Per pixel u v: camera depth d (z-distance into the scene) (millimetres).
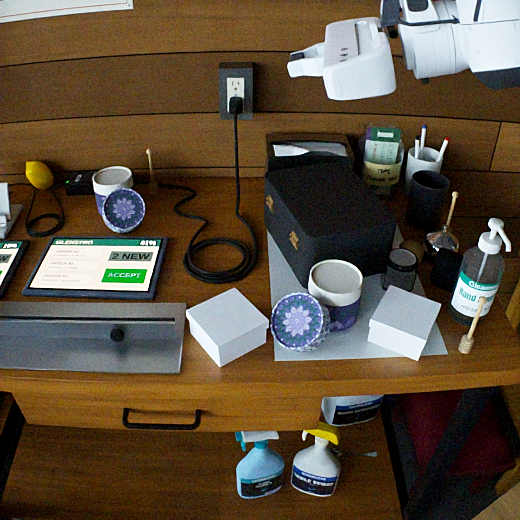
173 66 1025
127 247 951
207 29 979
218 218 1052
